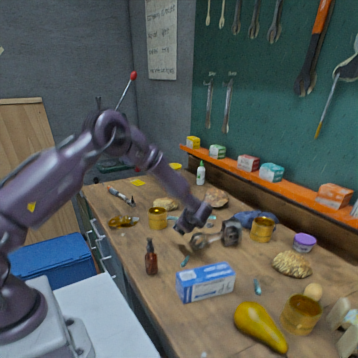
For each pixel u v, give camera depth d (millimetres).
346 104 684
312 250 816
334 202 731
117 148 399
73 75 1735
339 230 800
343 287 677
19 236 373
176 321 595
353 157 707
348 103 679
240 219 931
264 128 947
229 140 1139
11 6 1432
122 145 399
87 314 688
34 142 1852
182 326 583
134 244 861
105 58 1761
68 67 1699
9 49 1528
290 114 837
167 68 1452
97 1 1580
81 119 1909
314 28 682
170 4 1258
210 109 1192
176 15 1241
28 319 424
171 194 533
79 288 771
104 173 1770
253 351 528
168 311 620
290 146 872
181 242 866
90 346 556
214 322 591
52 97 1753
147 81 1734
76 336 578
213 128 1215
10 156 1835
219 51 1034
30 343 415
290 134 858
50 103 1767
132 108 2025
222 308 625
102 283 788
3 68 1563
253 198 1107
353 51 637
